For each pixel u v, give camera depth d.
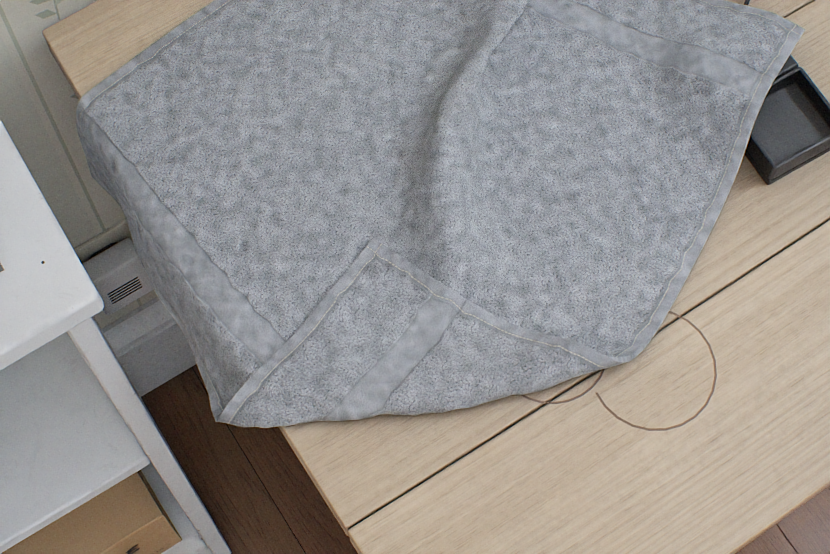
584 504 0.883
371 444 0.900
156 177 0.971
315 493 1.663
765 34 0.987
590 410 0.908
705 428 0.903
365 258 0.943
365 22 1.024
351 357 0.911
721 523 0.877
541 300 0.935
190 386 1.718
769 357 0.922
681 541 0.873
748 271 0.950
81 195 1.298
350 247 0.951
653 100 0.995
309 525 1.648
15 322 0.891
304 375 0.905
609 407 0.909
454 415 0.907
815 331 0.930
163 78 1.006
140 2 1.038
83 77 1.012
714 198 0.961
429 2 1.031
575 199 0.965
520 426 0.904
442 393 0.897
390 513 0.881
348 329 0.921
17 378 1.262
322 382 0.901
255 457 1.681
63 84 1.142
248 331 0.925
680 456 0.895
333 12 1.028
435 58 1.009
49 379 1.261
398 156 0.977
